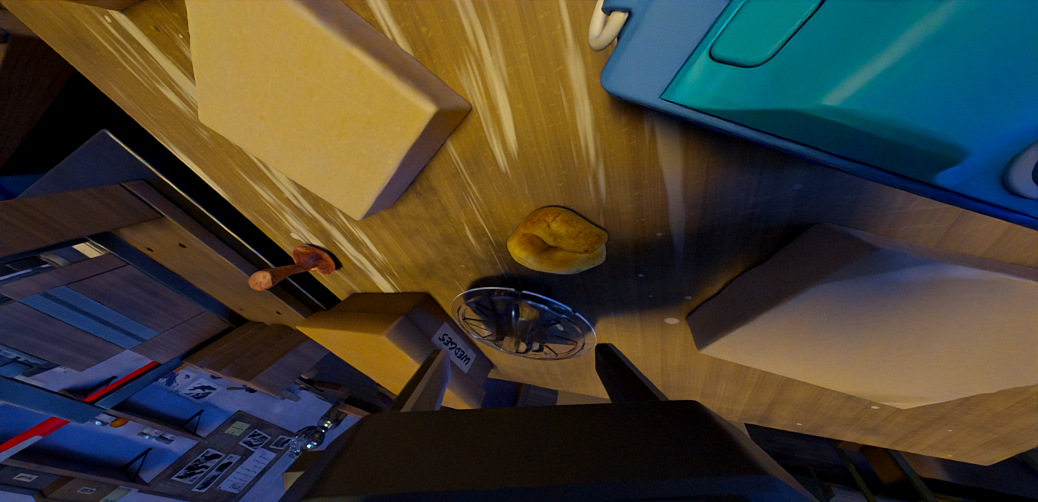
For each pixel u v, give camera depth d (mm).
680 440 60
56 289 272
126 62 142
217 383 1981
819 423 187
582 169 111
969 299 79
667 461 55
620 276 146
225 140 162
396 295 228
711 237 116
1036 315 77
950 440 161
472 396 239
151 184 227
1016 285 73
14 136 297
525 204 132
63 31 140
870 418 168
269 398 2242
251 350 325
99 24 131
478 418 68
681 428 63
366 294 246
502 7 83
